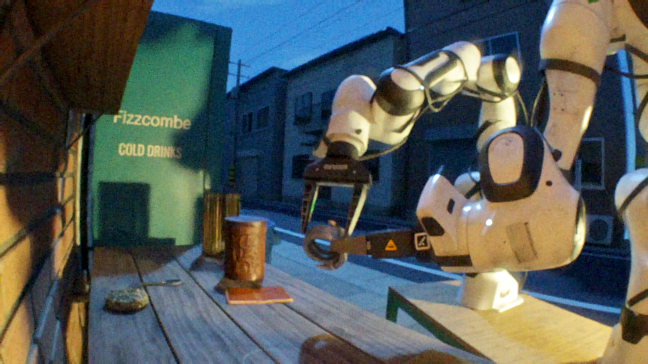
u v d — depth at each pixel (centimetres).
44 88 46.5
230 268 81.2
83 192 154.0
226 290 70.8
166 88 141.5
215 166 157.4
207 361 41.1
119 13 29.9
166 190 143.8
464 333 66.4
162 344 43.9
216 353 43.6
